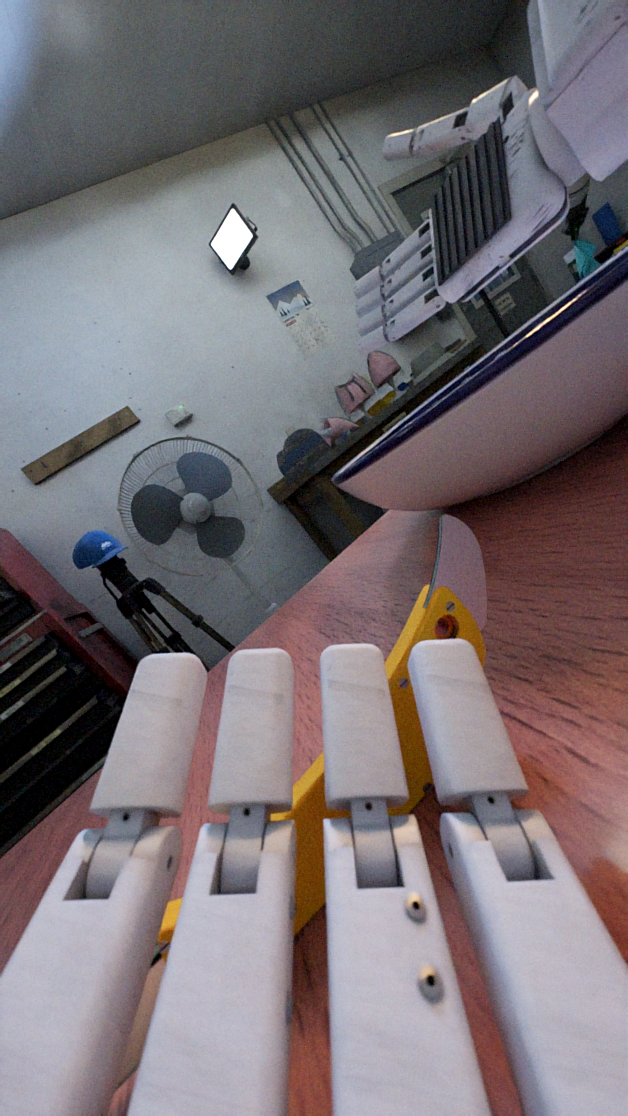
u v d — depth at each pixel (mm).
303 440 1621
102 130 1630
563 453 203
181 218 1940
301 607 359
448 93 2639
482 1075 57
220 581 1933
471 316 2622
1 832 1164
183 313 1924
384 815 56
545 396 164
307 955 89
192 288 1945
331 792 58
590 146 187
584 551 146
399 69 2453
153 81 1600
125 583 1475
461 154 2634
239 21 1621
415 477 217
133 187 1863
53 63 1345
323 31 1904
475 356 1849
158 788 59
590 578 132
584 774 82
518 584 157
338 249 2264
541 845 50
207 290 1973
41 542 1663
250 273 2061
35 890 221
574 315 143
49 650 1210
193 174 1972
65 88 1427
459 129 262
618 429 219
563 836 75
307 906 94
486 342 2661
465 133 262
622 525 144
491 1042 59
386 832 54
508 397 165
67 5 1247
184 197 1950
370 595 263
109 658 1503
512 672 120
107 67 1457
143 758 62
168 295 1901
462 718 64
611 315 144
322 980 82
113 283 1812
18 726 1196
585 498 179
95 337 1775
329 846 53
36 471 1651
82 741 1231
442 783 60
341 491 2200
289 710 69
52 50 1315
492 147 229
